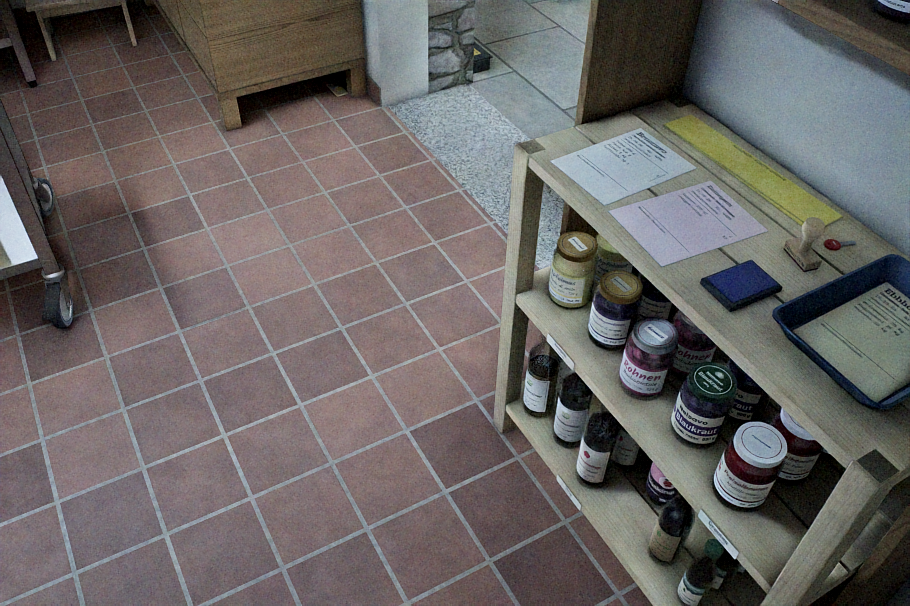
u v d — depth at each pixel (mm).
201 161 2800
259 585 1702
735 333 1123
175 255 2447
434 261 2450
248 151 2848
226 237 2511
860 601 1334
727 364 1431
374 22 2863
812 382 1062
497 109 3080
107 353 2159
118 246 2471
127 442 1954
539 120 3030
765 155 1441
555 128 2993
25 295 2310
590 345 1565
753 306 1163
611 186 1361
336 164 2801
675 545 1561
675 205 1327
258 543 1772
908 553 1268
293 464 1921
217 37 2694
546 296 1660
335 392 2081
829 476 1358
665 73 1534
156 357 2152
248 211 2606
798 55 1322
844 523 1019
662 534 1557
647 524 1692
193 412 2024
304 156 2832
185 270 2399
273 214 2597
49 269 2137
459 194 2691
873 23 934
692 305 1162
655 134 1482
